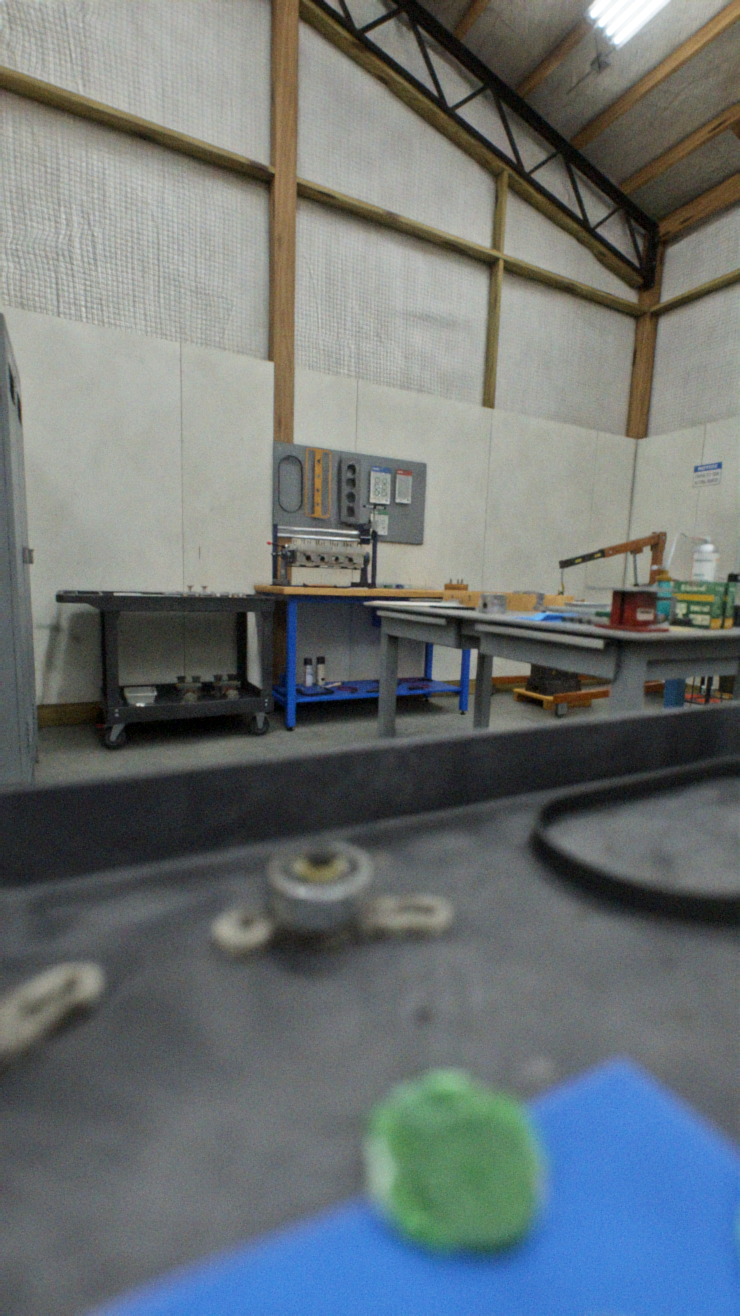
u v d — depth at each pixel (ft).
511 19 13.216
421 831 1.476
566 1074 0.757
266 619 11.170
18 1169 0.613
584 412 17.584
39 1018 0.785
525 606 6.243
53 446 11.028
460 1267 0.533
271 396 12.790
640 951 1.019
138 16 11.014
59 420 11.014
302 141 12.740
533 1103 0.713
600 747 1.856
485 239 15.212
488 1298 0.511
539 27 13.234
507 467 16.042
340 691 12.995
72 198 10.953
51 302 11.032
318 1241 0.550
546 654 4.557
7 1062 0.741
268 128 12.376
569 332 16.884
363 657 14.776
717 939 1.062
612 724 1.871
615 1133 0.669
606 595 18.565
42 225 10.828
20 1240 0.549
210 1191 0.598
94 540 11.573
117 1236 0.555
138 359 11.486
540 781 1.748
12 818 1.107
